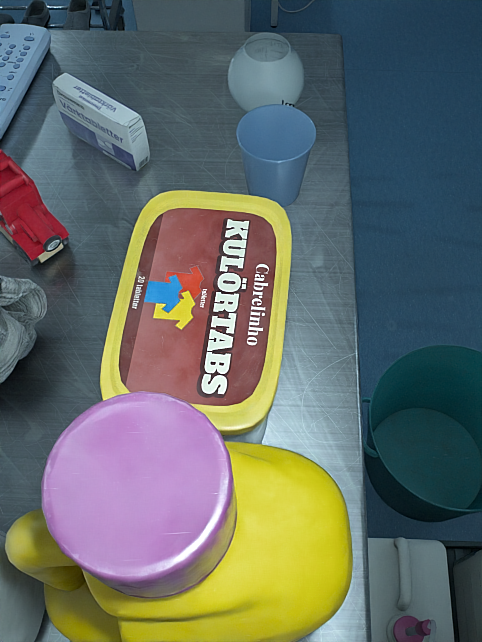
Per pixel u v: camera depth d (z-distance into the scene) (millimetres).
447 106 2248
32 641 393
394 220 2006
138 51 673
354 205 2037
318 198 573
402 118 2221
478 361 1473
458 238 1969
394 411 1688
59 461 182
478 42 2415
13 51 644
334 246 547
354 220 2008
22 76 627
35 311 468
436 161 2123
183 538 171
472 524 1554
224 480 179
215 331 391
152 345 387
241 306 399
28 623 378
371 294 1876
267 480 244
